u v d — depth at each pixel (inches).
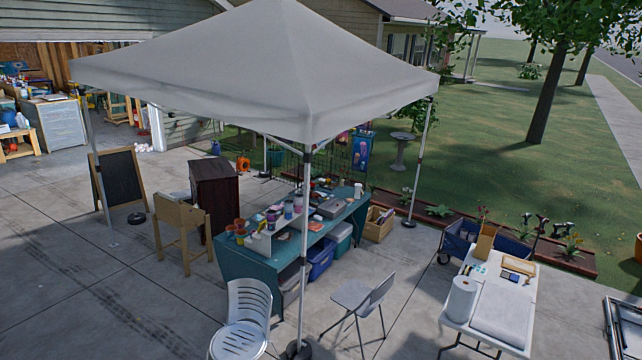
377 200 231.08
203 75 115.94
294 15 136.99
